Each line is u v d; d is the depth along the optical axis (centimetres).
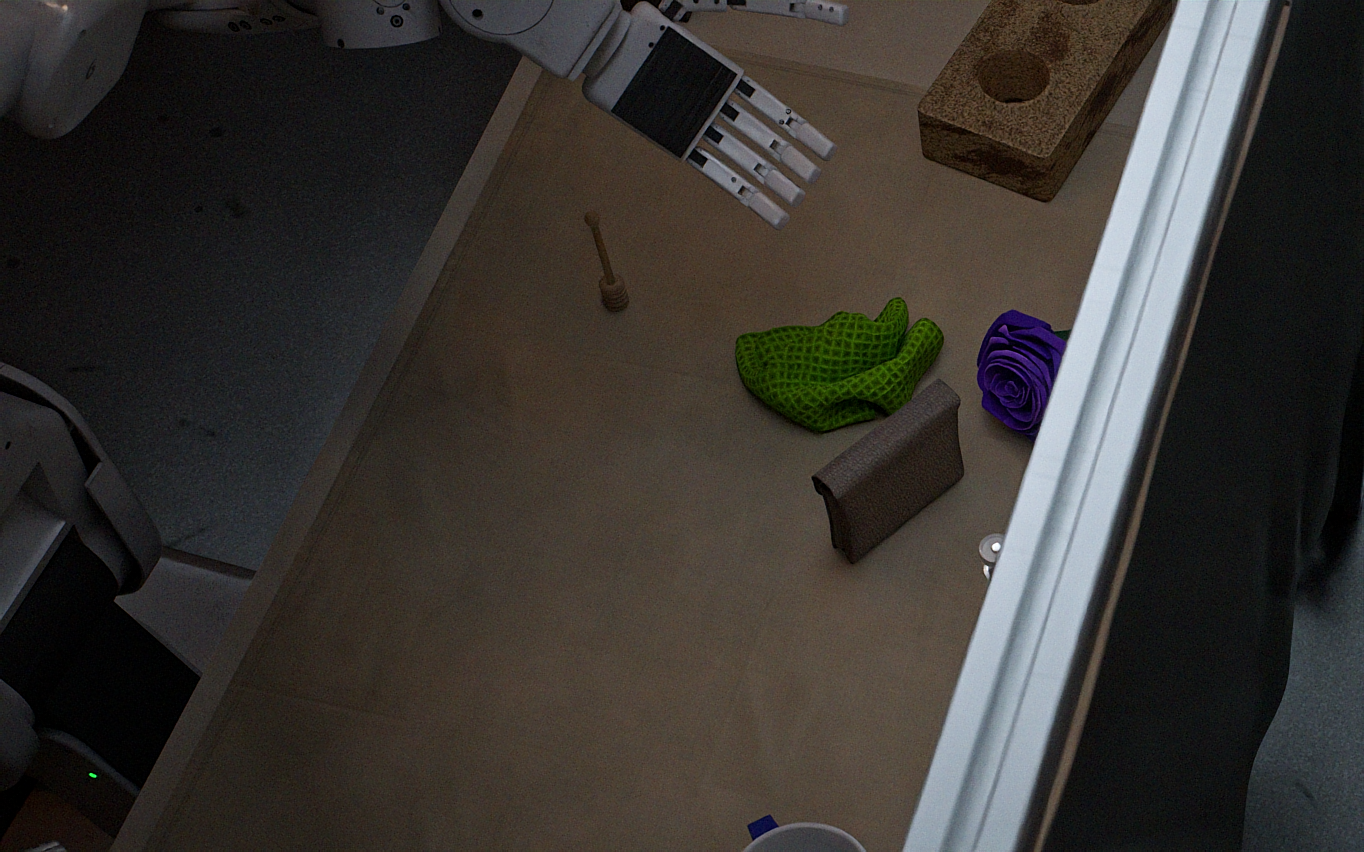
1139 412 100.6
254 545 279.3
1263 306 124.7
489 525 196.8
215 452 285.7
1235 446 125.3
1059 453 99.5
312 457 285.7
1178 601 116.2
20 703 187.9
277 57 317.4
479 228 212.5
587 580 194.4
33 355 292.1
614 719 188.0
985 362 200.4
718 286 210.0
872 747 187.3
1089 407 101.8
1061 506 99.2
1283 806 265.6
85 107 173.1
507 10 171.1
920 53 224.8
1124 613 98.1
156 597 231.5
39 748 196.3
